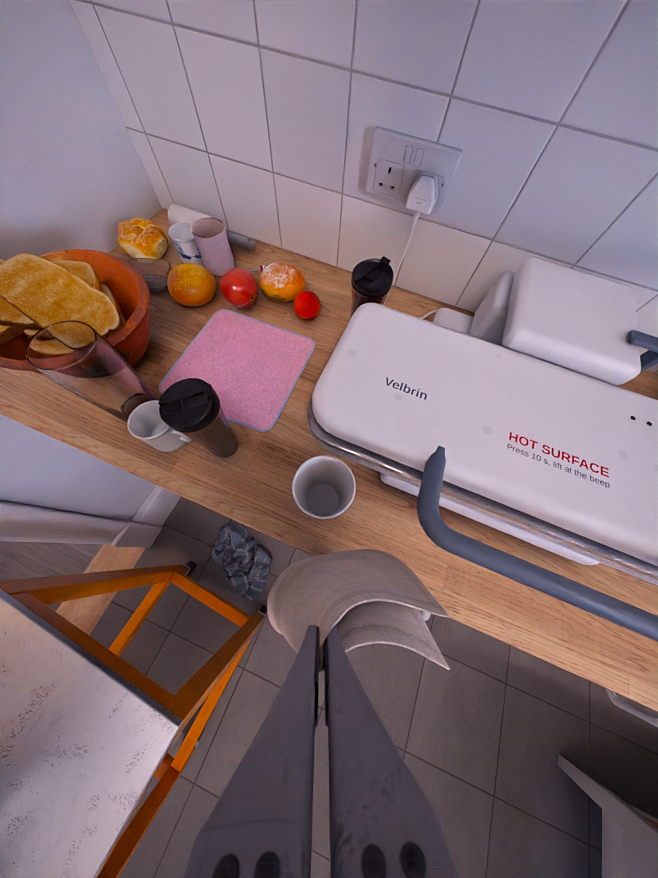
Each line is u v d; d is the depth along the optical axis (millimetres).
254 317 588
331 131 461
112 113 554
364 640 129
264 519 423
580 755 1019
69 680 404
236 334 564
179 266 556
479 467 305
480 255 532
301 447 475
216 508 425
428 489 282
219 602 964
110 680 407
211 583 1164
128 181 625
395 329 380
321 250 649
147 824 641
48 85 462
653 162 364
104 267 480
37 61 442
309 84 424
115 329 397
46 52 447
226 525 1252
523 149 398
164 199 694
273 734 71
